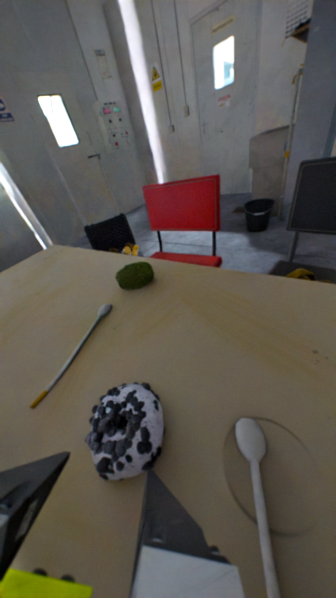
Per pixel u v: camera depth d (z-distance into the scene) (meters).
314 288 0.297
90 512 0.162
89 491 0.173
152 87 3.091
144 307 0.355
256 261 1.669
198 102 2.869
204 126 3.004
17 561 0.151
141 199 4.274
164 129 3.378
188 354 0.258
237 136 2.848
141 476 0.173
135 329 0.317
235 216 2.564
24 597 0.058
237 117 2.717
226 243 2.043
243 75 2.437
